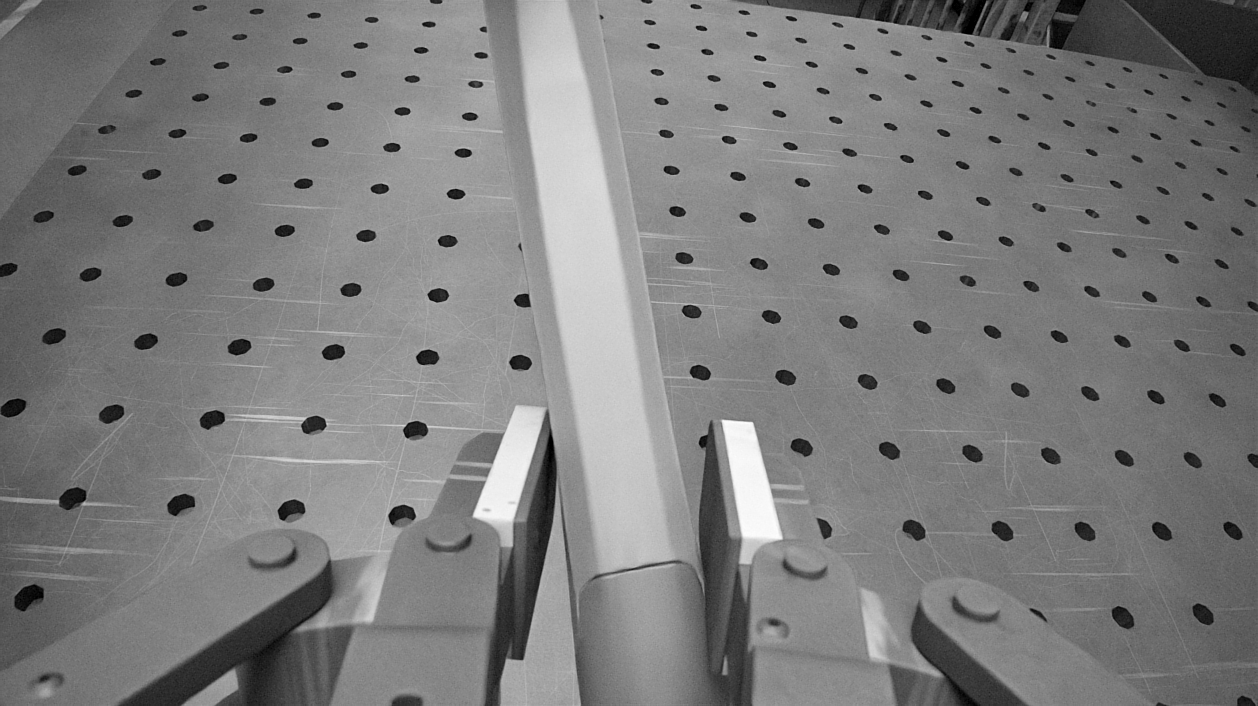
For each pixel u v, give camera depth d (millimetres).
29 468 365
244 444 392
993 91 784
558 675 336
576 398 114
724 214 576
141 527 354
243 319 448
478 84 661
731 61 744
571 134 114
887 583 388
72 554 340
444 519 96
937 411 471
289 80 625
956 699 83
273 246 492
